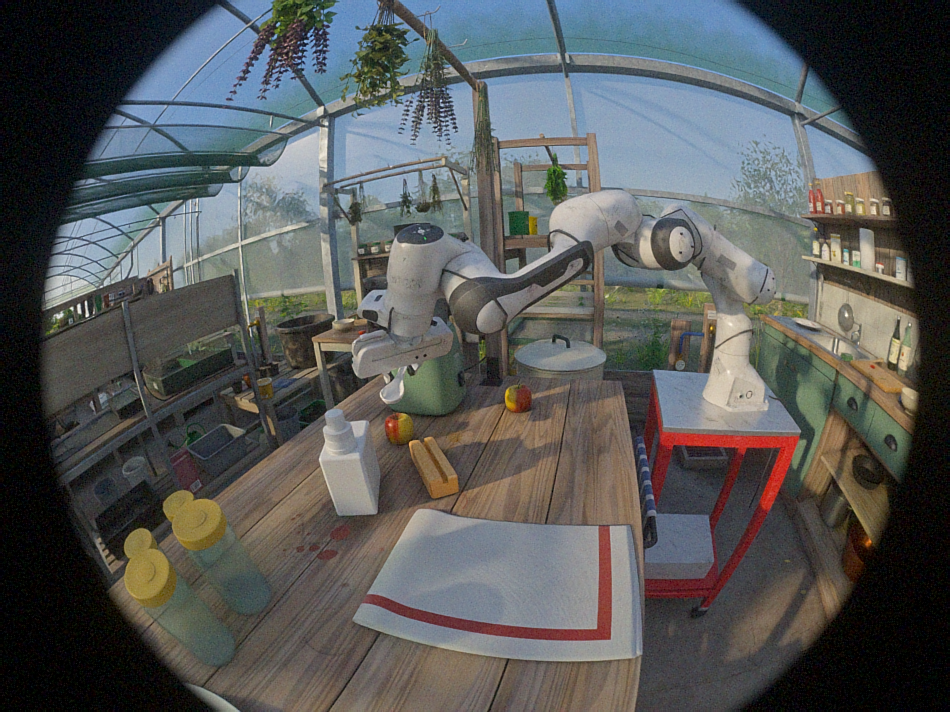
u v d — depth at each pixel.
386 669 0.255
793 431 0.590
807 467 1.083
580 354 1.287
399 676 0.247
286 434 2.206
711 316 1.864
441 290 0.590
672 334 2.029
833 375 0.950
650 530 0.531
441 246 0.512
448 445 0.734
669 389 0.914
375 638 0.299
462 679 0.248
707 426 0.699
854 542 0.607
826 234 1.307
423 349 0.680
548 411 0.855
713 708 0.399
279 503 0.531
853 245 0.993
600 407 0.853
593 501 0.531
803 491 1.083
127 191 1.135
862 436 0.656
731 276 0.652
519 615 0.332
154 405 1.098
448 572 0.406
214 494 1.358
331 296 2.796
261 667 0.207
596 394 0.927
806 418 1.182
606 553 0.412
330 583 0.377
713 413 0.751
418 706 0.207
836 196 1.043
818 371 1.097
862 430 0.654
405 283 0.526
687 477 1.752
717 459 1.746
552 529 0.475
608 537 0.442
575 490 0.565
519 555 0.431
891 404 0.462
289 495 0.557
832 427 0.953
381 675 0.245
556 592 0.361
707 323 1.888
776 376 1.594
